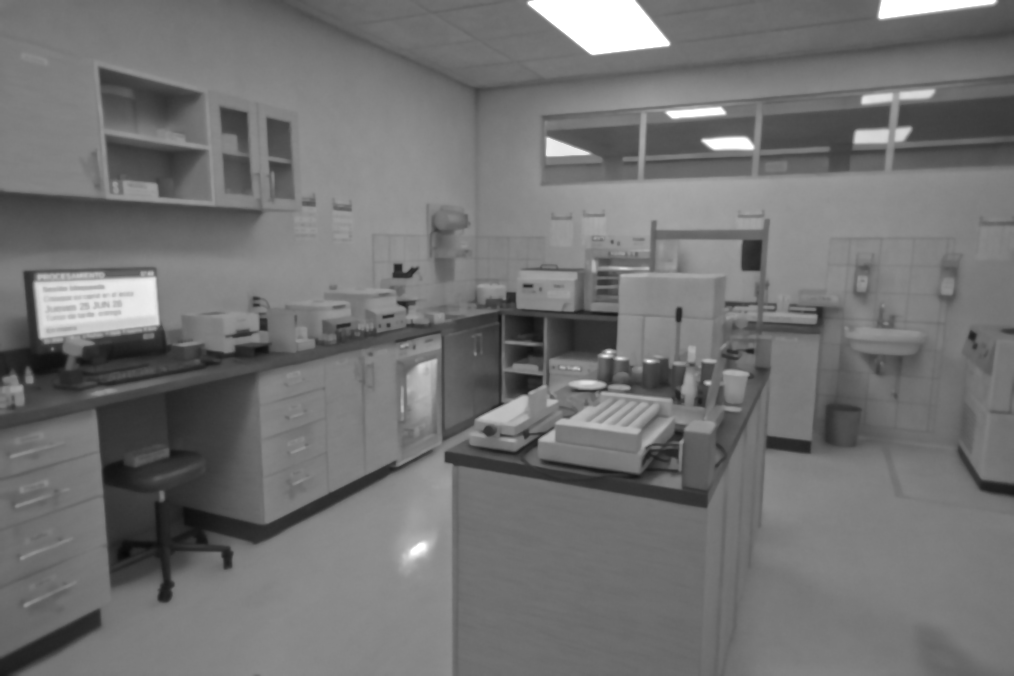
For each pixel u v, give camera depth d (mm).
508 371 5664
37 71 2569
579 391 2574
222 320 3216
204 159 3288
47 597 2307
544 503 1724
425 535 3386
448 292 5947
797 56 5012
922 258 4847
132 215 3240
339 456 3696
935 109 6416
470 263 6273
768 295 5316
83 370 2814
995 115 6741
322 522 3534
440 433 4706
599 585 1689
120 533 3309
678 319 2652
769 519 3631
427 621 2630
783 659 2424
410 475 4242
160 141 3035
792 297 5244
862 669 2380
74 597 2433
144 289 3063
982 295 4734
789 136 7999
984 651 2504
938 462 4622
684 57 5036
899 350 4645
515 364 5664
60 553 2375
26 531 2270
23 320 2846
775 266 5266
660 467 1717
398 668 2345
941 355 4879
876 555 3238
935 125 7285
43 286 2680
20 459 2234
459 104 5896
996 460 4033
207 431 3314
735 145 8740
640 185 5624
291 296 4220
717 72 5258
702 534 1559
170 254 3436
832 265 5092
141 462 2851
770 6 3977
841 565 3131
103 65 2788
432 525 3504
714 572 1829
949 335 4847
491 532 1804
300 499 3442
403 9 4056
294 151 3770
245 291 3887
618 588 1668
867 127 7389
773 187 5197
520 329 5923
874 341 4692
